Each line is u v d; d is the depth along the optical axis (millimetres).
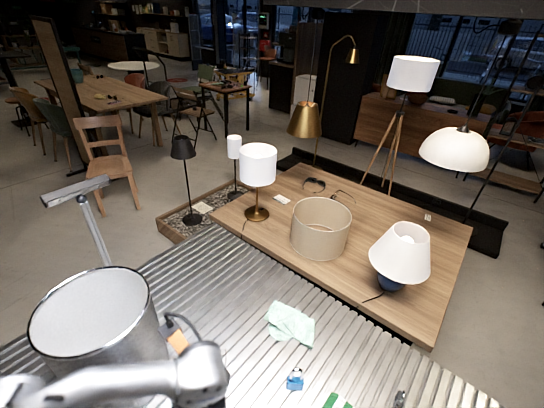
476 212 2927
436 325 1189
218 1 8929
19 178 3279
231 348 883
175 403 373
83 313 744
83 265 2268
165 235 2578
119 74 8107
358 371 839
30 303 1964
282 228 1662
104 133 4507
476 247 2649
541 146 3195
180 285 1060
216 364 410
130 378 354
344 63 4138
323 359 862
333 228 1665
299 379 765
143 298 769
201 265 1149
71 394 319
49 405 308
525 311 2134
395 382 830
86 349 788
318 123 1675
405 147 4102
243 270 1137
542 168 4312
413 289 1340
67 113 3054
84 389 326
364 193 2039
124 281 748
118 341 569
